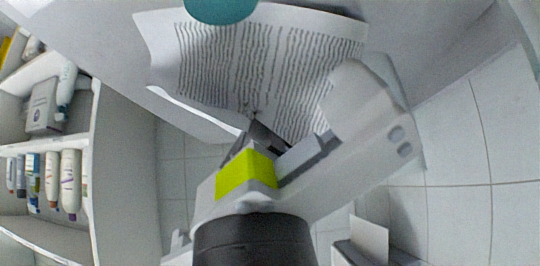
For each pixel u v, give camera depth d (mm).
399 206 391
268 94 202
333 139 84
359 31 164
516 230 103
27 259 608
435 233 261
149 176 688
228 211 73
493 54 129
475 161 188
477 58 155
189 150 759
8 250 497
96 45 166
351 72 65
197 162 747
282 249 64
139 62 213
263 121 235
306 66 181
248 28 171
